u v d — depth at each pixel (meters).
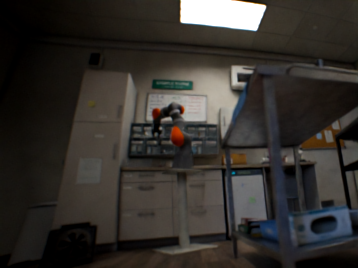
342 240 0.843
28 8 2.678
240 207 2.842
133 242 2.327
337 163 4.136
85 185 2.212
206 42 3.911
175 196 2.614
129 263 1.591
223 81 3.896
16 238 2.272
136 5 2.899
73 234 1.790
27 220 2.113
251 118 1.421
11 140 2.527
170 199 2.581
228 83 3.916
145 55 3.542
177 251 1.986
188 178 2.742
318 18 3.713
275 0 3.256
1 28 2.658
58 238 1.649
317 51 4.593
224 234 2.724
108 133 2.475
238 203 2.851
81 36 3.210
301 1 3.329
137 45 3.545
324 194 3.840
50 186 2.508
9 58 2.744
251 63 4.217
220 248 2.134
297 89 1.136
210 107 3.660
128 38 3.452
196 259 1.665
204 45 3.987
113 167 2.379
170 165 2.858
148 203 2.474
